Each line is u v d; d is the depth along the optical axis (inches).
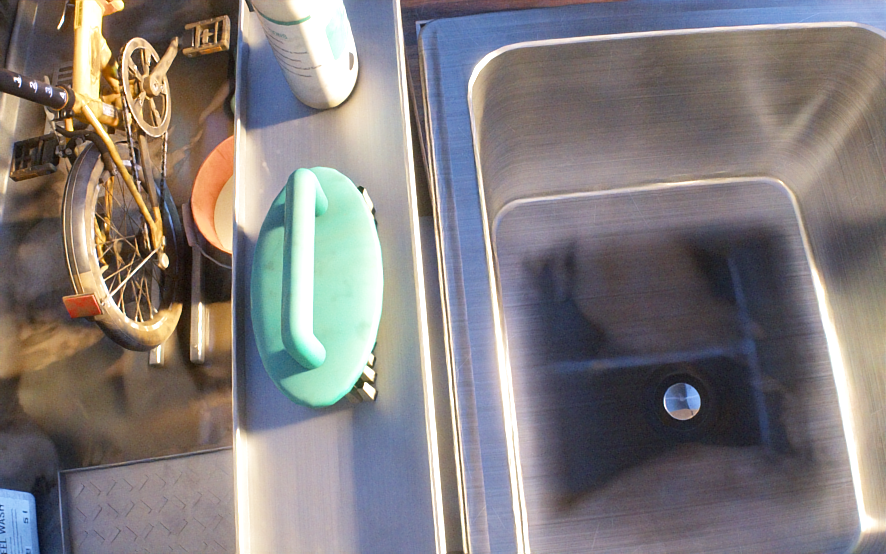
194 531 53.33
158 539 53.32
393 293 20.72
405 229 21.29
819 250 32.11
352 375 18.14
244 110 22.81
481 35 25.08
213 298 59.23
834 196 30.27
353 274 18.80
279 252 19.16
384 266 20.99
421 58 24.94
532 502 30.74
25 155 50.42
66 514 54.13
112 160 50.16
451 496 34.42
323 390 18.03
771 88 27.79
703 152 32.20
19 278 61.46
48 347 59.16
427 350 19.81
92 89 48.38
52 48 69.35
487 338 21.73
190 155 63.66
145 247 51.60
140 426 56.38
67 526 53.84
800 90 27.96
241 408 19.64
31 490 55.40
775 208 33.88
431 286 37.77
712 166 33.42
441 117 24.12
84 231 45.37
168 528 53.54
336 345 18.25
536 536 30.28
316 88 21.52
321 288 18.75
